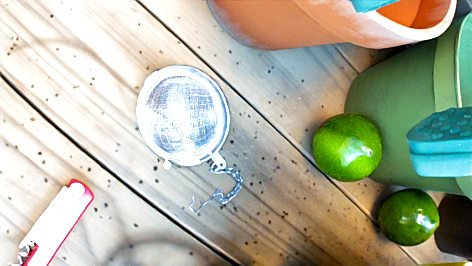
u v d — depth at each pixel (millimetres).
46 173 221
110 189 241
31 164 217
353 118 285
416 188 318
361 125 280
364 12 91
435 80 242
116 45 252
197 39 283
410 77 273
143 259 246
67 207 214
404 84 277
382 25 179
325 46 344
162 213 271
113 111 247
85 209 221
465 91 346
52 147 225
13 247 204
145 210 251
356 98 331
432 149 88
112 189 242
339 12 182
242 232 283
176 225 261
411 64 278
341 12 181
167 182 260
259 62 307
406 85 275
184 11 280
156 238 251
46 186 220
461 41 309
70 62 235
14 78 216
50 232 208
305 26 222
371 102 310
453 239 373
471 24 288
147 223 250
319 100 333
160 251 252
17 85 217
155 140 230
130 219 245
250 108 298
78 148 234
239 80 296
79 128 235
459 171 84
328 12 186
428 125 98
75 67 237
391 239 326
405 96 274
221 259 273
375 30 186
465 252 363
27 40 221
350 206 338
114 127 246
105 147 242
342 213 333
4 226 203
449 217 382
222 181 280
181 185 265
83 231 229
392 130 287
